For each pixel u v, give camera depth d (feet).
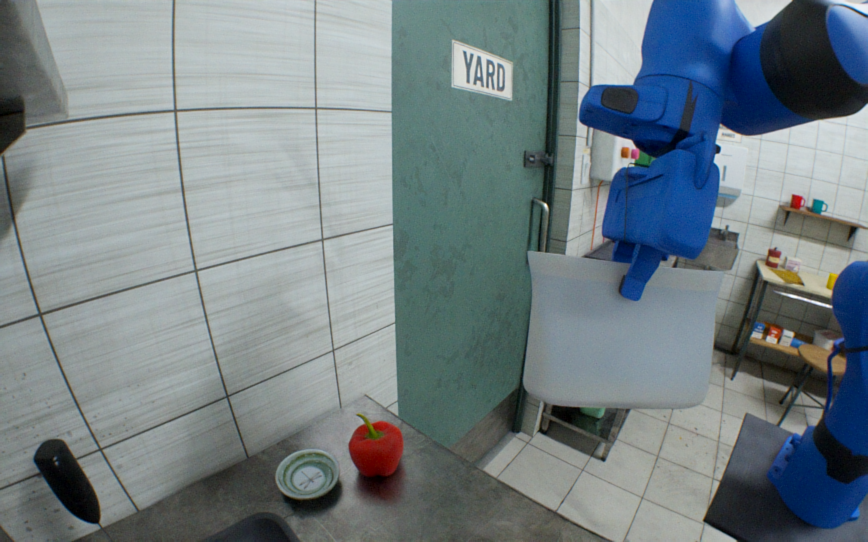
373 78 1.806
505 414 5.284
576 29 3.567
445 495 1.568
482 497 1.551
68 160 0.924
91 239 1.050
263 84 1.398
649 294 0.973
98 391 1.148
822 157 5.130
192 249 1.362
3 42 0.222
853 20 0.414
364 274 2.114
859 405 0.941
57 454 0.777
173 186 1.243
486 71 3.031
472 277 3.633
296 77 1.498
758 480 1.392
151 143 1.135
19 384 0.895
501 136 3.441
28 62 0.302
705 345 0.936
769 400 5.647
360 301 2.141
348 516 1.443
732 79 0.797
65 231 0.971
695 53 0.761
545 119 4.055
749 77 0.720
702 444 4.946
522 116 3.652
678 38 0.774
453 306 3.508
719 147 0.875
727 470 1.511
